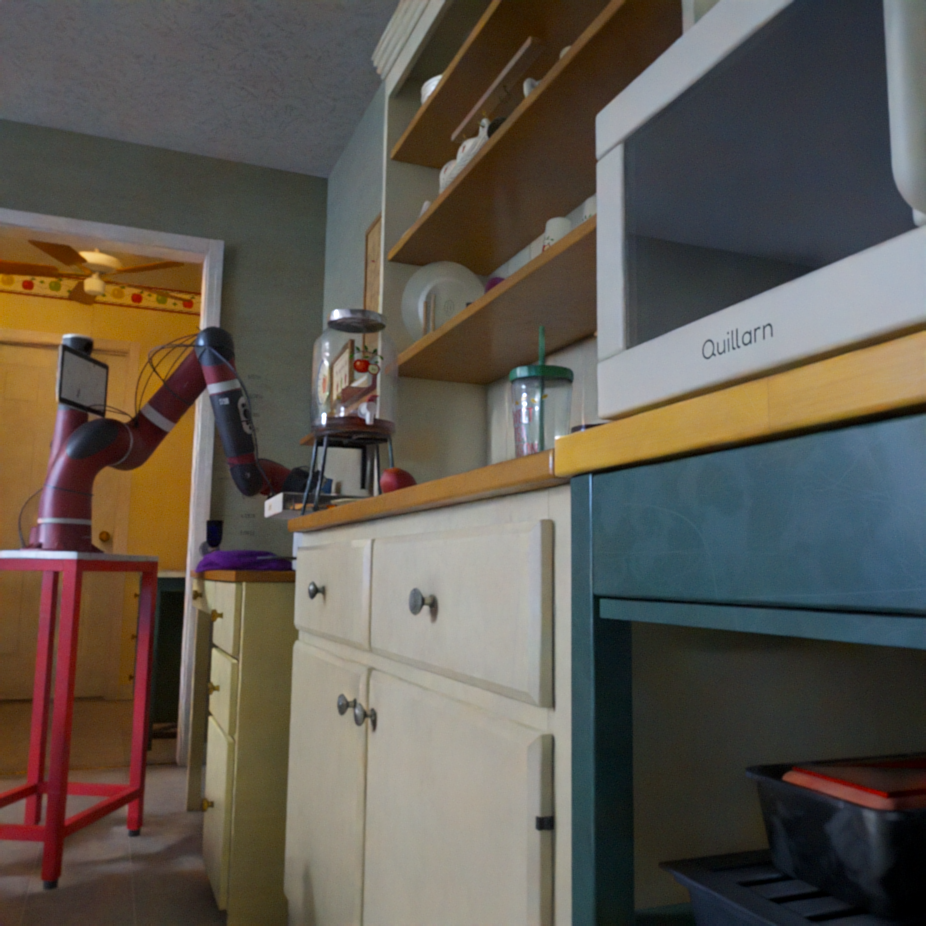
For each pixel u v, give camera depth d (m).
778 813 0.611
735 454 0.502
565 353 1.661
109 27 2.815
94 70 3.059
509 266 1.931
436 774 0.979
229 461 2.496
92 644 5.100
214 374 2.435
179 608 4.379
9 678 4.922
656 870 0.753
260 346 3.670
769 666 0.822
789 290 0.504
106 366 2.570
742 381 0.553
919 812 0.527
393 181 1.981
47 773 3.209
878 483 0.407
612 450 0.616
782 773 0.650
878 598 0.403
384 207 1.966
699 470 0.532
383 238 1.956
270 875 1.827
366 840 1.212
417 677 1.118
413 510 1.147
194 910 1.940
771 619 0.478
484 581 0.888
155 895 2.025
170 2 2.686
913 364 0.386
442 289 1.852
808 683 0.837
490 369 1.848
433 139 1.887
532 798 0.768
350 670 1.347
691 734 0.782
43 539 2.329
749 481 0.490
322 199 3.848
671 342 0.609
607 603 0.636
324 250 3.824
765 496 0.477
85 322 5.212
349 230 3.430
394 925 1.080
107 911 1.927
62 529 2.335
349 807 1.302
